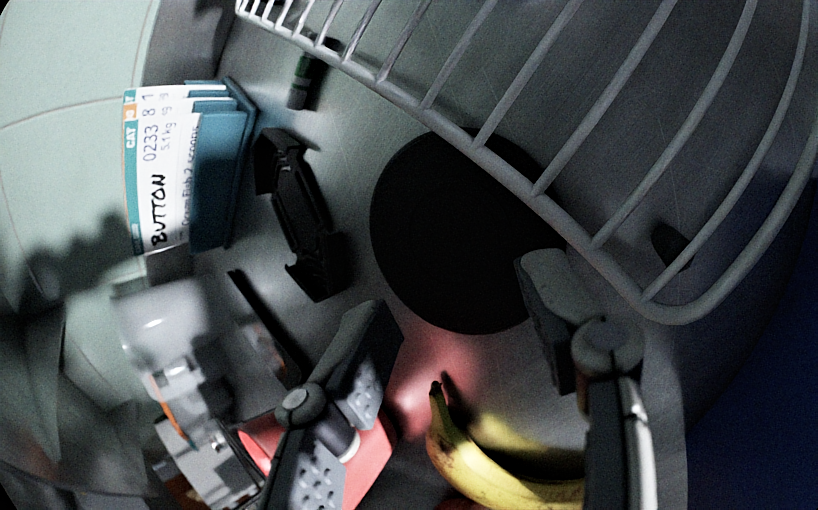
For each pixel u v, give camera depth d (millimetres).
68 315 235
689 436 86
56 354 169
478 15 78
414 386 185
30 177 107
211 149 197
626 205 72
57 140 127
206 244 265
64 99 110
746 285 69
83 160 174
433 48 120
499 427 156
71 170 164
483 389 156
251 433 147
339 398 54
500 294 127
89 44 100
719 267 77
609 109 90
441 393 163
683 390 92
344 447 51
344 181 171
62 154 142
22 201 105
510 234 117
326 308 214
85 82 124
